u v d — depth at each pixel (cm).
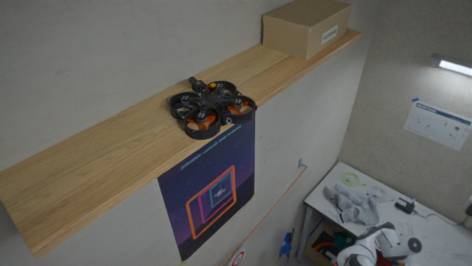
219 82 70.4
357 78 179.8
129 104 66.5
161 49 66.8
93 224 73.3
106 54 57.8
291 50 84.5
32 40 47.7
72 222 44.2
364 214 188.3
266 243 182.3
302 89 129.5
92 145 57.0
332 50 87.8
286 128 134.0
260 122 114.1
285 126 132.3
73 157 54.6
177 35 68.4
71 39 52.0
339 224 183.8
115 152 55.5
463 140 160.3
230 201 122.8
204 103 61.8
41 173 51.6
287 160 151.0
